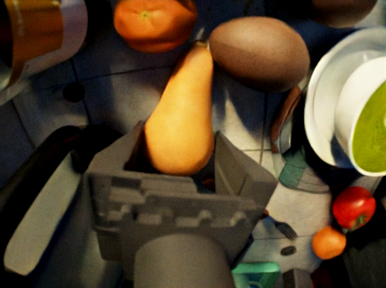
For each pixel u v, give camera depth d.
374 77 0.105
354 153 0.138
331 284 1.881
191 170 0.174
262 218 0.283
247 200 0.118
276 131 0.209
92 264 0.147
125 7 0.114
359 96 0.115
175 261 0.089
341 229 0.306
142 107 0.216
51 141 0.129
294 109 0.191
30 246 0.125
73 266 0.134
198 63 0.153
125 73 0.195
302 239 0.330
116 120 0.229
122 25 0.123
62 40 0.106
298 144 0.214
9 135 0.228
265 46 0.114
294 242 0.338
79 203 0.169
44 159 0.118
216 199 0.103
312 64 0.161
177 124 0.161
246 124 0.212
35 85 0.212
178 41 0.137
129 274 0.123
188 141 0.163
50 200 0.160
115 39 0.175
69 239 0.144
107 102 0.217
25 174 0.103
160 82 0.197
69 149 0.144
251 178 0.126
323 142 0.192
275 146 0.219
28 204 0.100
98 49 0.182
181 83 0.158
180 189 0.106
